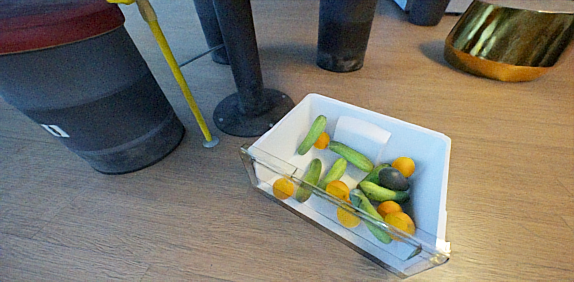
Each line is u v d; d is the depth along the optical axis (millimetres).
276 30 1787
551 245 491
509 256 473
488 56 1046
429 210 421
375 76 1143
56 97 442
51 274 445
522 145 742
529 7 989
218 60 1247
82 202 572
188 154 706
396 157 629
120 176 638
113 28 470
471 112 892
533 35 929
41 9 396
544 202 575
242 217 541
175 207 561
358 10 946
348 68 1158
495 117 866
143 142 615
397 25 1914
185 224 527
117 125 543
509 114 882
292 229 518
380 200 530
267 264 460
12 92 418
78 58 431
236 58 676
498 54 1019
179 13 2251
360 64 1187
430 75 1153
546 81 1105
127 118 553
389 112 891
